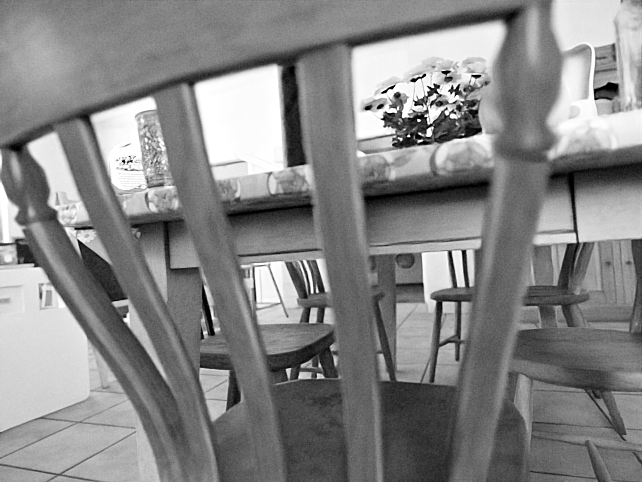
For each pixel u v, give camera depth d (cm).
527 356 81.8
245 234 60.2
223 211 25.8
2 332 174.4
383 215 52.1
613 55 315.2
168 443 38.7
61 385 195.4
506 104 19.3
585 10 346.8
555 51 18.3
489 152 37.1
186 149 24.3
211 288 27.5
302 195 46.3
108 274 247.0
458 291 206.4
